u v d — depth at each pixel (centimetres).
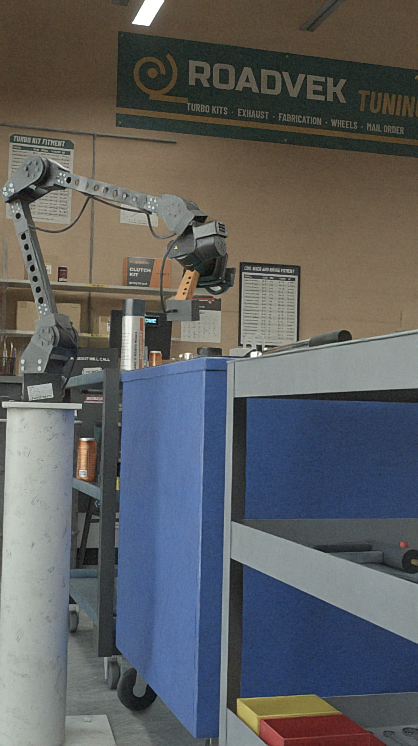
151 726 248.7
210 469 194.5
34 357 231.5
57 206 716.0
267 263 756.6
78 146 721.8
